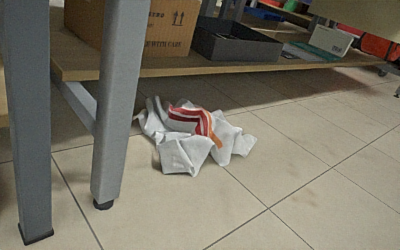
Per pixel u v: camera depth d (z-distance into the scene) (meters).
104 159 0.366
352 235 0.528
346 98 1.331
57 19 0.657
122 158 0.386
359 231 0.543
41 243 0.359
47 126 0.281
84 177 0.474
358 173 0.738
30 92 0.252
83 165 0.497
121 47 0.292
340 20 1.400
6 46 0.225
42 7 0.222
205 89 0.955
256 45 0.773
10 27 0.215
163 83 0.904
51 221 0.358
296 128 0.880
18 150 0.276
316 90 1.311
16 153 0.281
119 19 0.275
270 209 0.529
